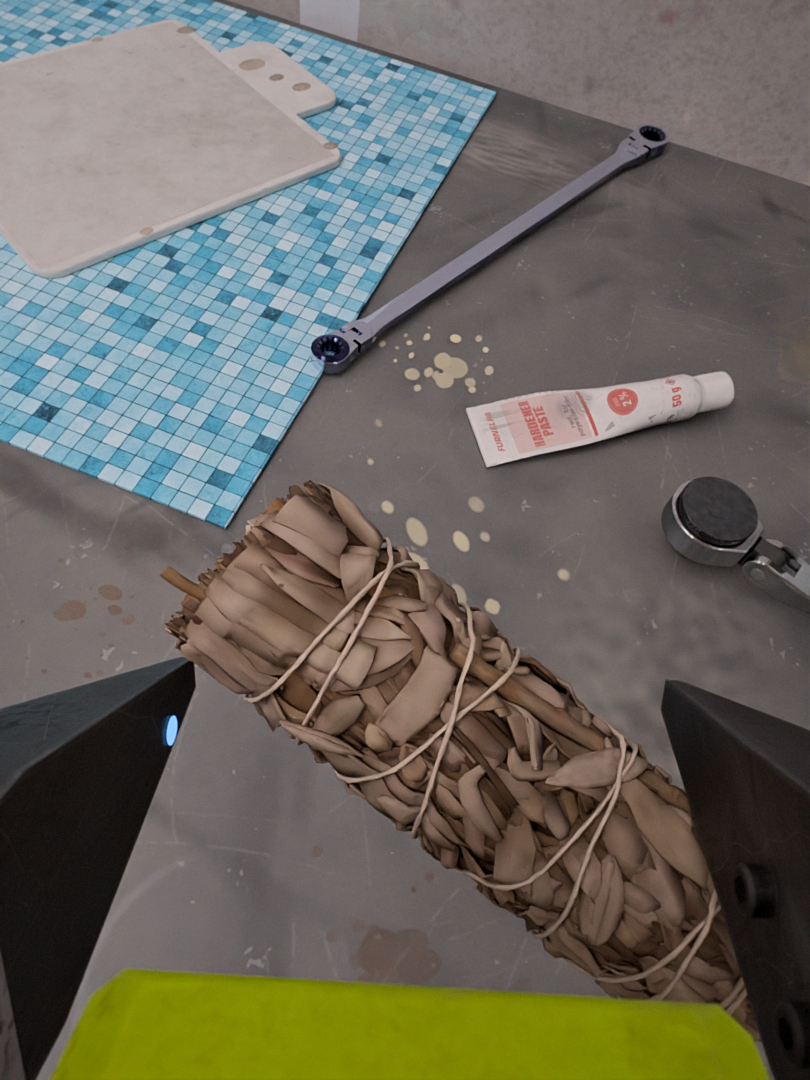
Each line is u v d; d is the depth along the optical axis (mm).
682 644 335
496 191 496
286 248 438
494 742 106
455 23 543
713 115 531
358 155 494
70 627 308
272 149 477
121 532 333
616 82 536
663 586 350
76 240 414
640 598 345
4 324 384
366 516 352
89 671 299
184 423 364
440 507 359
